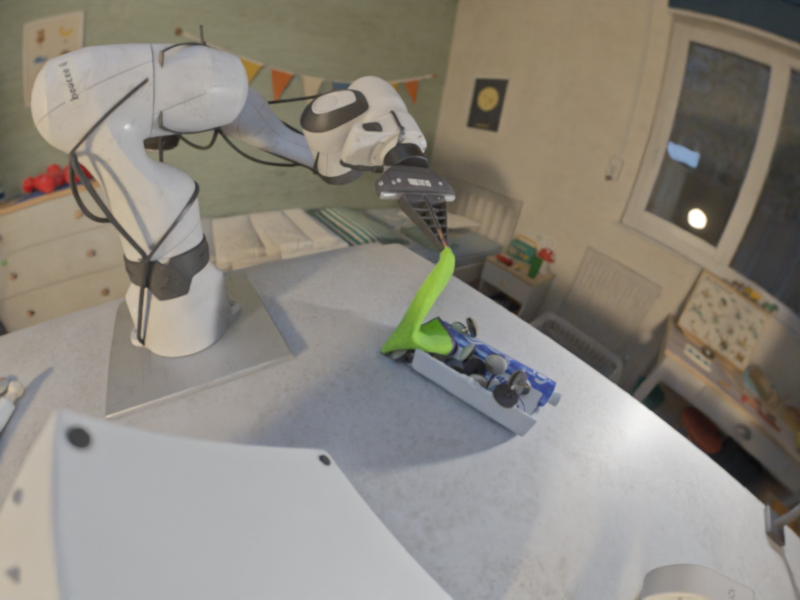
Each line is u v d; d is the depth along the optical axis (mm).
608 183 1229
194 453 141
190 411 276
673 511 197
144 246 250
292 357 376
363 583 133
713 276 824
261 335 392
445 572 179
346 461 267
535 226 1694
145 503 86
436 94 1926
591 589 148
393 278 613
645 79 844
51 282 747
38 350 261
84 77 119
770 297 632
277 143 491
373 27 1363
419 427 315
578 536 199
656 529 184
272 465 191
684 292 1004
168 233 260
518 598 154
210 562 86
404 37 1506
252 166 1501
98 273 898
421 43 1594
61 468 62
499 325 516
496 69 1523
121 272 973
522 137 1572
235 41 1025
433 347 357
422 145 397
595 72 1043
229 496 133
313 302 499
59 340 292
